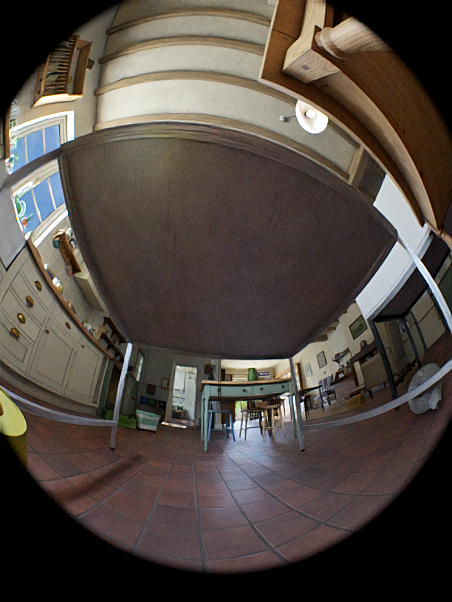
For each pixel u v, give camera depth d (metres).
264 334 0.963
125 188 0.374
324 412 2.579
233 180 0.383
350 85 0.109
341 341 4.525
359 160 1.356
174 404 6.898
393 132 0.126
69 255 1.344
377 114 0.125
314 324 0.919
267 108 1.288
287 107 1.240
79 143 0.228
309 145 1.534
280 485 0.330
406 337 1.769
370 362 1.582
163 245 0.518
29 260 0.495
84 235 0.461
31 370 0.399
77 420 0.309
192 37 0.562
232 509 0.206
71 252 1.318
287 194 0.402
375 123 0.164
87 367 1.231
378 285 0.886
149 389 4.416
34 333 0.522
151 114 1.228
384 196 0.773
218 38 0.599
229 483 0.422
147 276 0.616
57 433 0.243
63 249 1.249
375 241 0.478
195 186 0.393
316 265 0.580
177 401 7.051
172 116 1.290
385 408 0.295
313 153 1.533
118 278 0.623
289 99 1.113
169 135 0.275
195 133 0.283
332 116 0.246
